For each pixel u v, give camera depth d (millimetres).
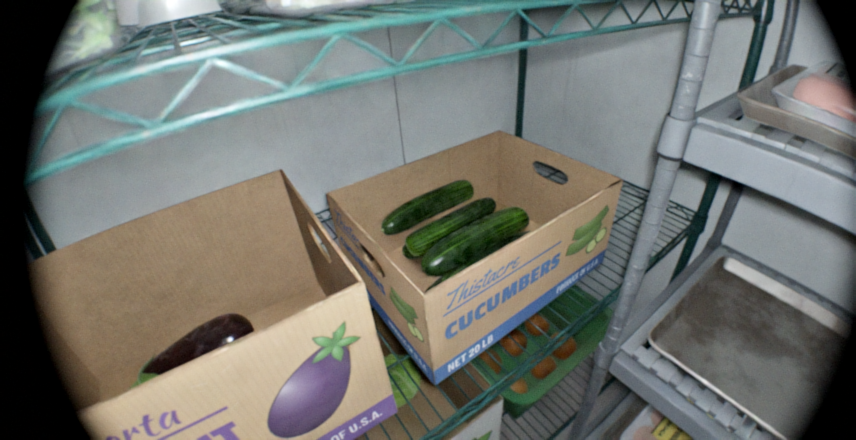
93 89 130
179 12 571
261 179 529
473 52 237
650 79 823
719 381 522
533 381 965
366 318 357
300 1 238
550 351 563
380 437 860
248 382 305
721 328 604
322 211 882
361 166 927
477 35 963
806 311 603
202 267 529
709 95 729
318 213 875
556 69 1032
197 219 497
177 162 673
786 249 696
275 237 581
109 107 564
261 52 682
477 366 828
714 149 351
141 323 504
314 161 847
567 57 987
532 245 493
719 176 722
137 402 248
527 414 1085
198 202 488
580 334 1020
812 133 311
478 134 1121
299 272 636
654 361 567
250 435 333
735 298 656
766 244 730
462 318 464
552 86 1066
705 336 594
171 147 655
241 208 529
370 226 676
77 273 422
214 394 289
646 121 871
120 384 491
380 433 869
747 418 467
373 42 807
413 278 669
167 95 615
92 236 420
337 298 324
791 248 687
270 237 576
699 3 311
